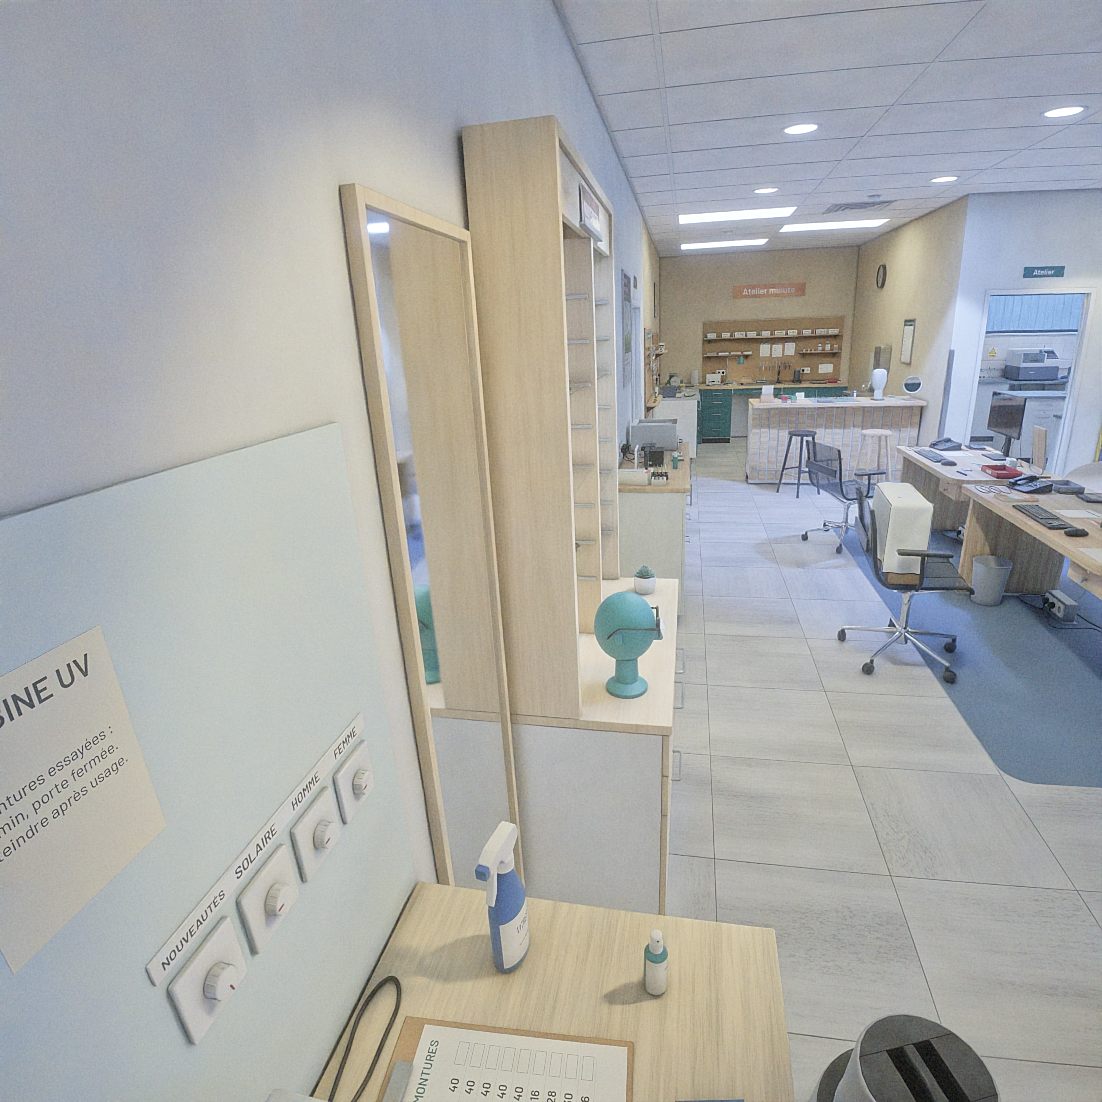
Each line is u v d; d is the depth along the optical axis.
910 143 3.865
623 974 0.901
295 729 0.734
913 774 2.540
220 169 0.598
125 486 0.498
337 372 0.823
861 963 1.786
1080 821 2.222
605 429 2.308
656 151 3.915
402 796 1.045
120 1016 0.490
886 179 4.877
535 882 1.838
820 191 5.289
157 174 0.525
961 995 1.667
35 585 0.425
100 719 0.477
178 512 0.554
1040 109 3.200
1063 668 3.214
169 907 0.545
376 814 0.936
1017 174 4.727
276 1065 0.693
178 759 0.557
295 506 0.727
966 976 1.717
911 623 3.811
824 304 9.514
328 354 0.801
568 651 1.549
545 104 1.955
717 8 2.121
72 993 0.448
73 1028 0.448
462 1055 0.798
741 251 9.495
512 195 1.228
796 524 5.810
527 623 1.546
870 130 3.576
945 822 2.279
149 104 0.511
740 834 2.301
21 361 0.419
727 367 10.023
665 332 10.143
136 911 0.509
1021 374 8.726
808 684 3.238
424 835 1.139
